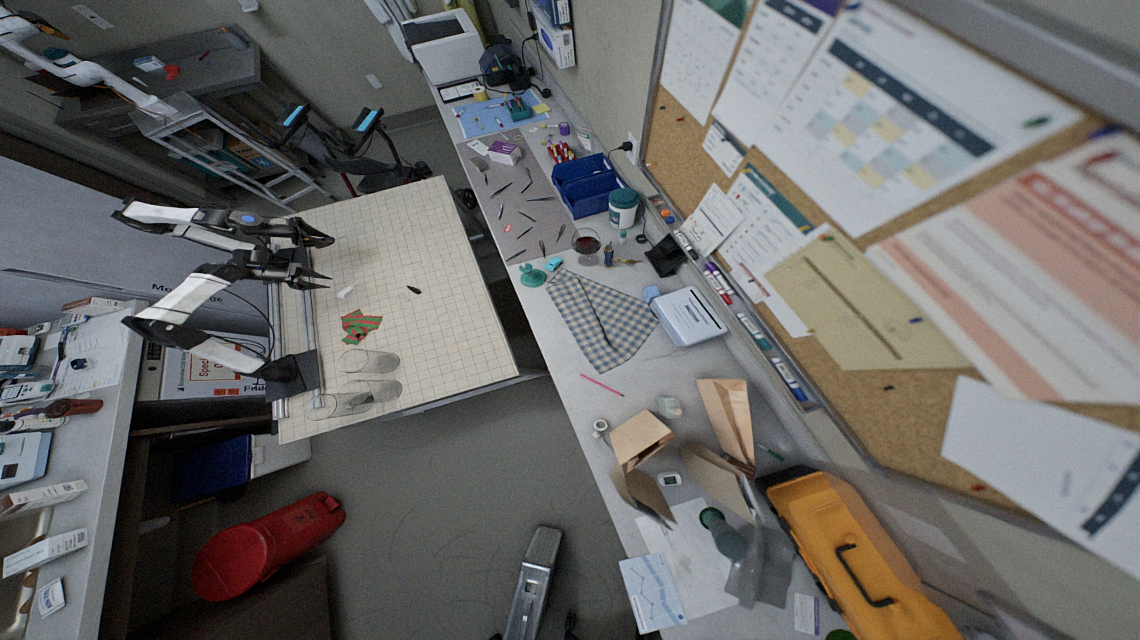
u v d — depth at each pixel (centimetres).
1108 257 24.4
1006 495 40.4
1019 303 30.4
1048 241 26.8
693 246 84.9
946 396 41.7
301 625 127.7
